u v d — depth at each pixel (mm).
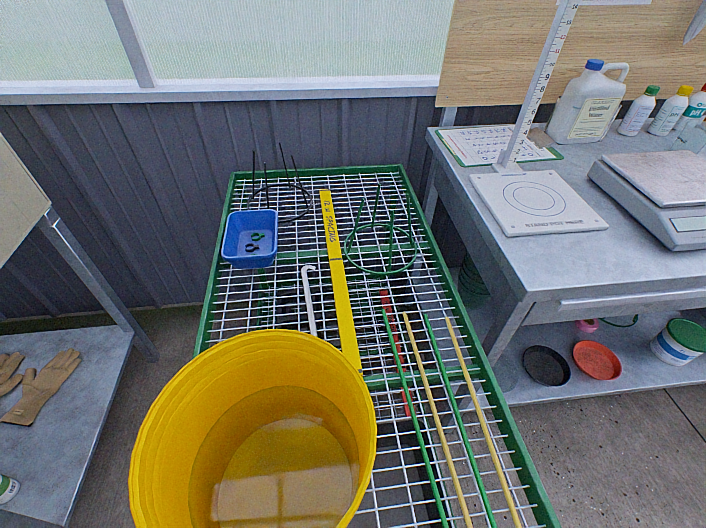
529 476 544
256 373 462
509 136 1102
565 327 1404
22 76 1011
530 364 1283
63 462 1031
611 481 1243
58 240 1006
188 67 1046
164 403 361
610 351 1302
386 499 973
